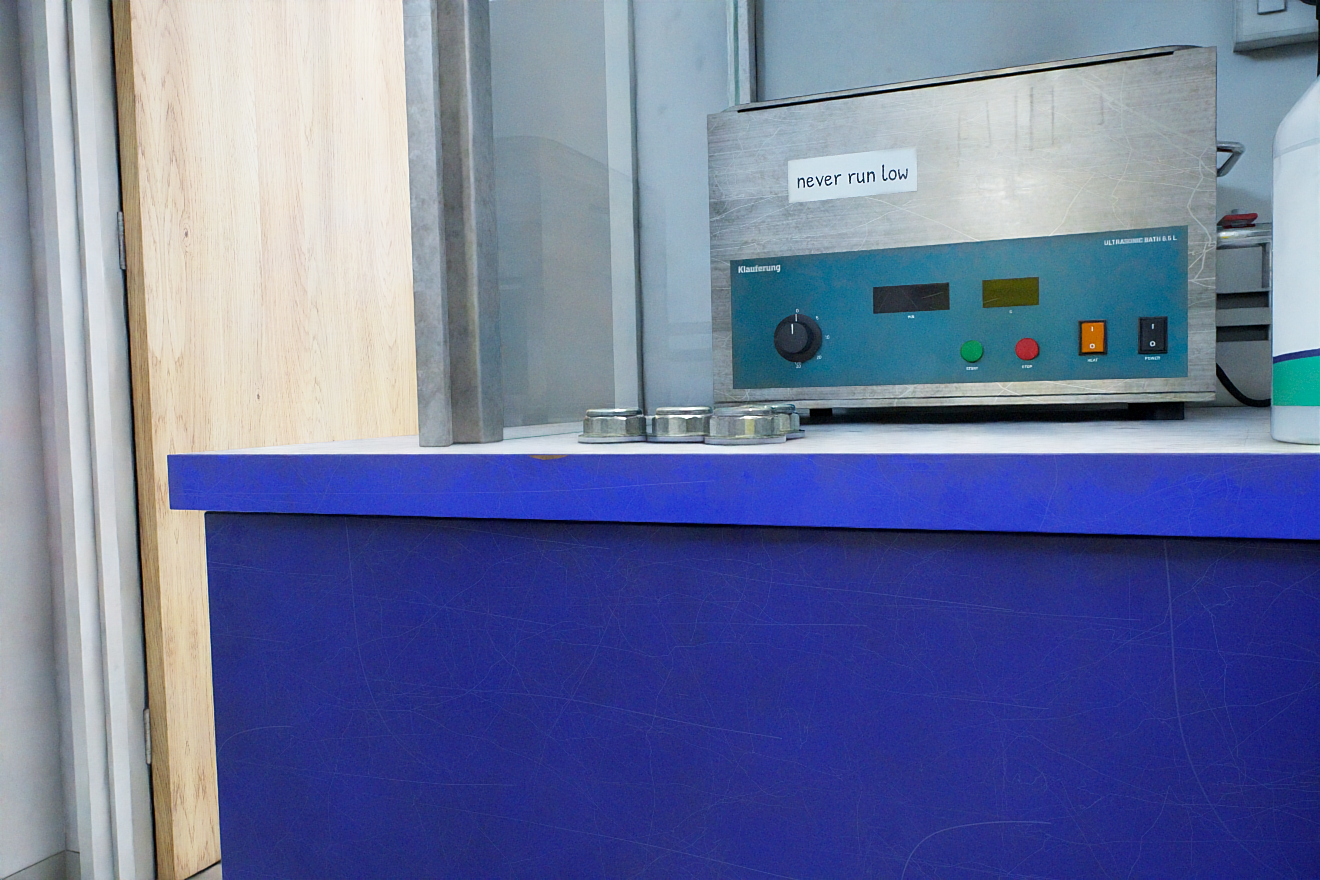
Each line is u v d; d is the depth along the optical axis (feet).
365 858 1.744
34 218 5.036
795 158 2.358
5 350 4.931
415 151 1.770
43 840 5.103
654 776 1.528
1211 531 1.167
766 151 2.383
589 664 1.559
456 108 1.828
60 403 4.977
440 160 1.837
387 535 1.687
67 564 5.023
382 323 6.912
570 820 1.587
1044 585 1.303
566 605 1.568
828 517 1.335
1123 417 2.374
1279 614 1.206
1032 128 2.162
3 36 4.929
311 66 6.299
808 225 2.355
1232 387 2.787
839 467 1.325
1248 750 1.227
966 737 1.351
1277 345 1.282
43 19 4.870
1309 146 1.214
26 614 5.025
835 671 1.413
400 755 1.703
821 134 2.332
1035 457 1.234
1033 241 2.172
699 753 1.498
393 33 7.027
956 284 2.237
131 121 5.171
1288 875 1.218
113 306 5.198
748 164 2.401
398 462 1.587
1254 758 1.225
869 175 2.294
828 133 2.326
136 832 5.312
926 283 2.261
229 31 5.709
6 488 4.933
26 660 5.024
